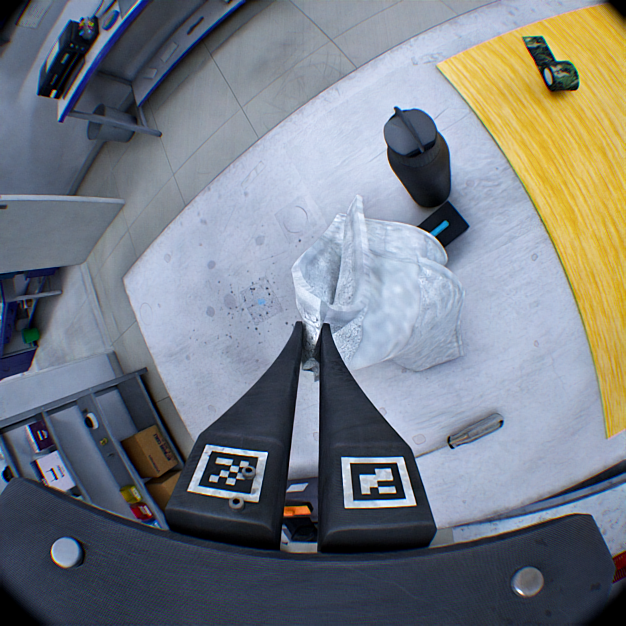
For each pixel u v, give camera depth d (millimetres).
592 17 231
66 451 1550
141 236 1904
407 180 311
